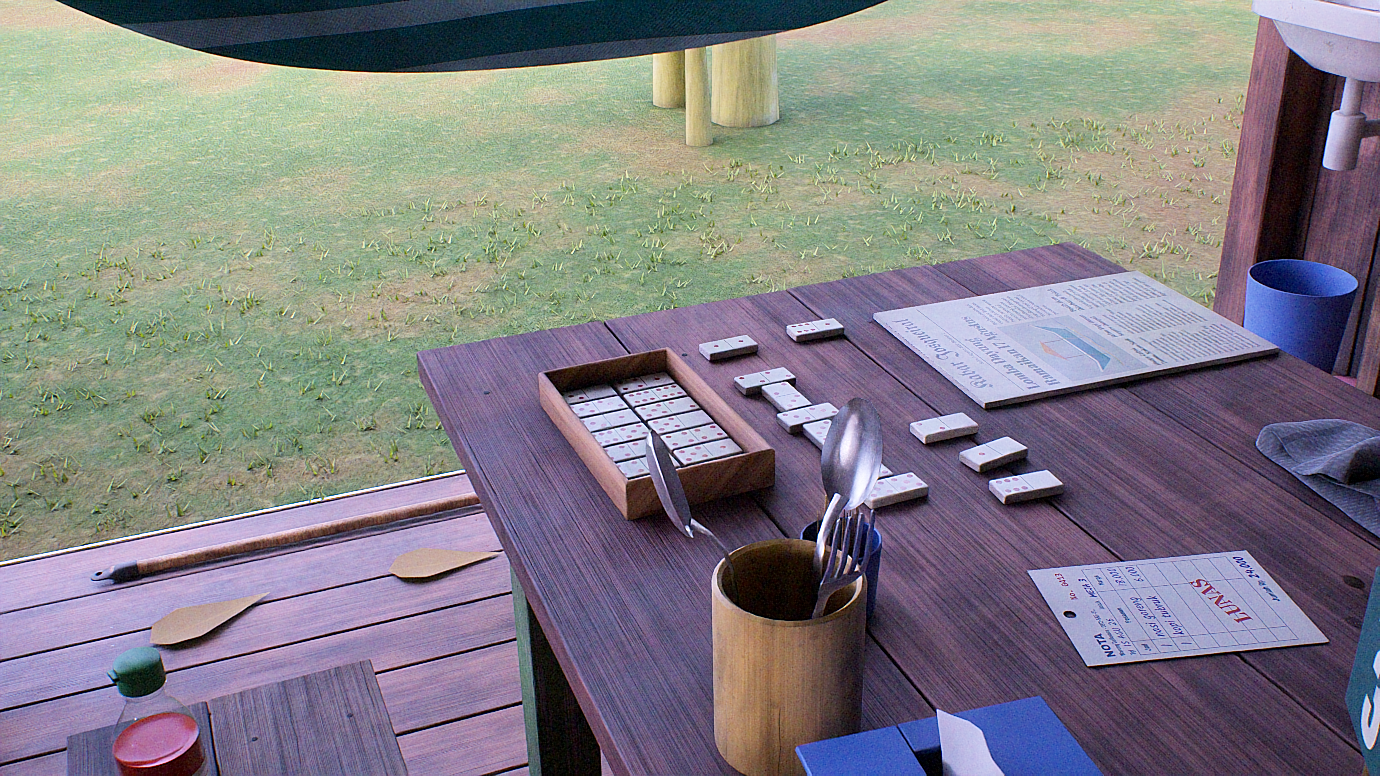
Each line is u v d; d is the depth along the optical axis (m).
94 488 2.481
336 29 2.029
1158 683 0.768
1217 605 0.832
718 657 0.694
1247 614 0.823
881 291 1.310
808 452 1.022
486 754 1.812
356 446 2.608
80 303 3.306
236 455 2.584
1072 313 1.236
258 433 2.665
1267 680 0.769
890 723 0.741
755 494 0.967
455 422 1.078
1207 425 1.048
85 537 2.327
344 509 2.397
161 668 0.974
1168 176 4.038
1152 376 1.125
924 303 1.281
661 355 1.125
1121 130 4.524
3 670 1.998
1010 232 3.635
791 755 0.691
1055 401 1.090
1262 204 2.790
